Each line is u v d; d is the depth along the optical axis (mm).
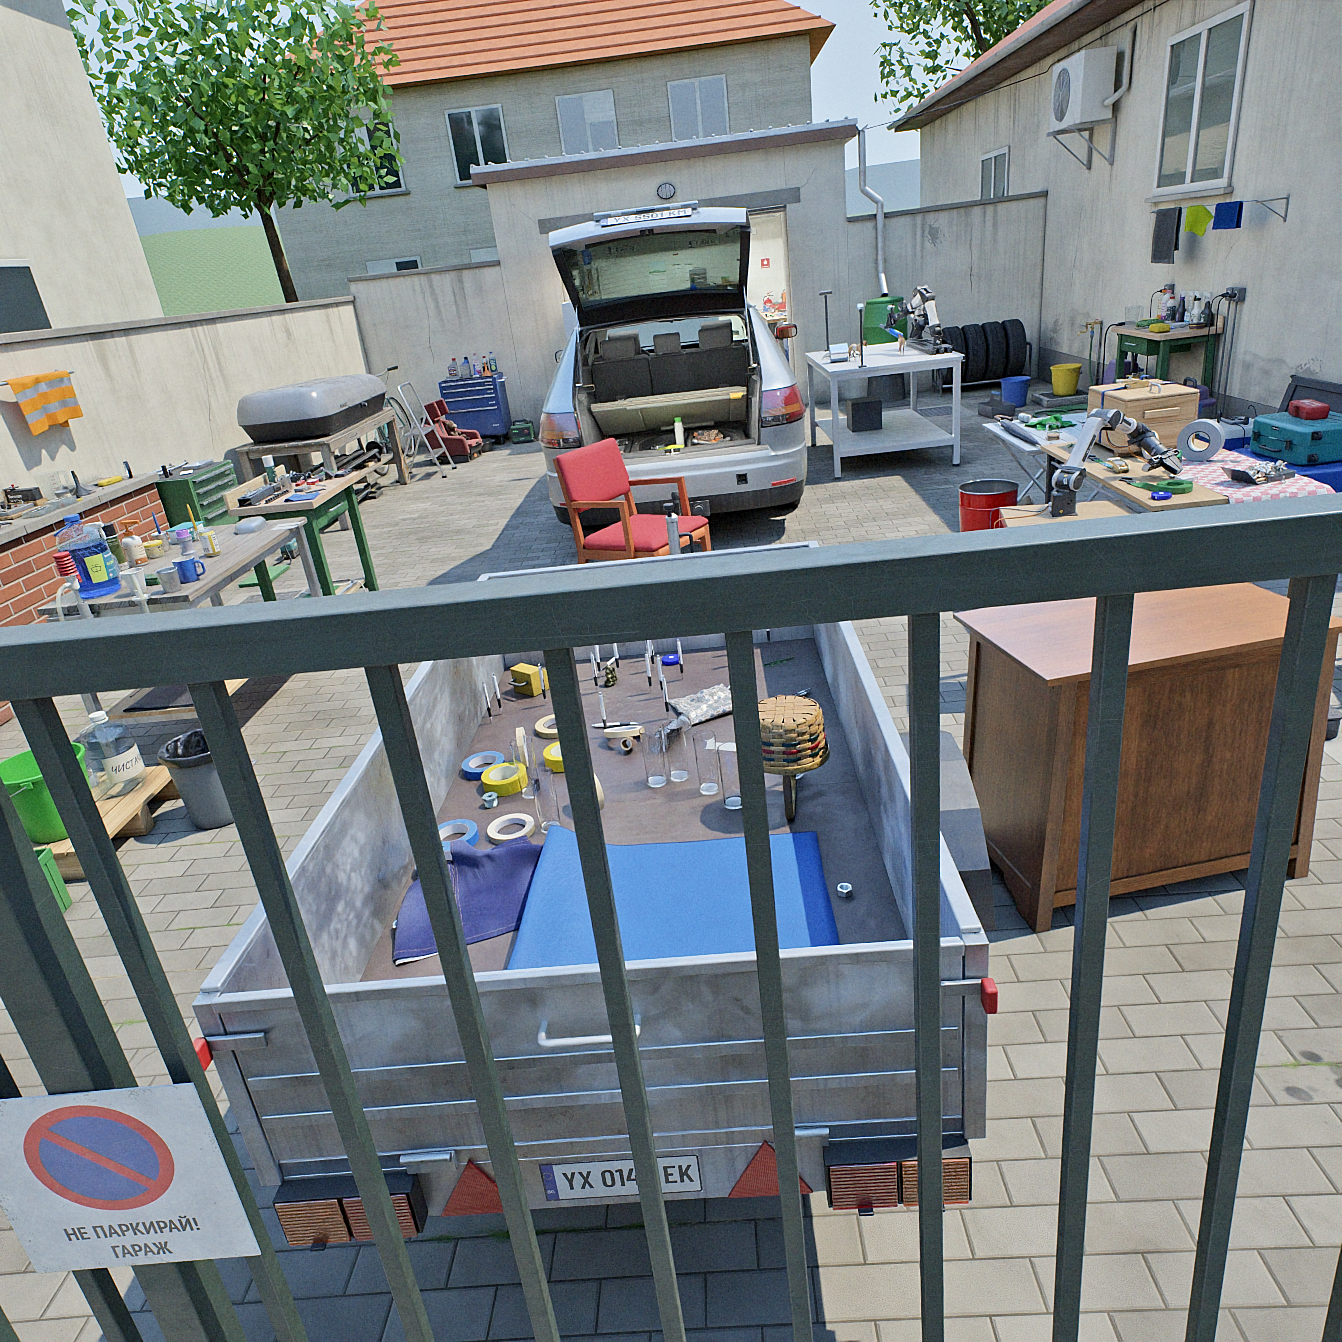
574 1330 1753
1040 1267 1766
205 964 2845
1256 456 5724
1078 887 712
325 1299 1862
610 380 6808
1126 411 4039
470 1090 1482
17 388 5437
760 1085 1462
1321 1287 1693
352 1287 1877
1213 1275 857
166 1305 881
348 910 1909
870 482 7450
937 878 696
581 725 653
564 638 614
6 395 5490
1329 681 2425
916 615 615
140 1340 941
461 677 2838
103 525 3907
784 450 6014
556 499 6158
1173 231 7380
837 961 1355
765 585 597
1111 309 9055
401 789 674
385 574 6550
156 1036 769
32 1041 758
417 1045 1447
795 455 6018
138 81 13814
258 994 1407
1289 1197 1843
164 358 7086
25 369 5661
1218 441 3837
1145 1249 1778
